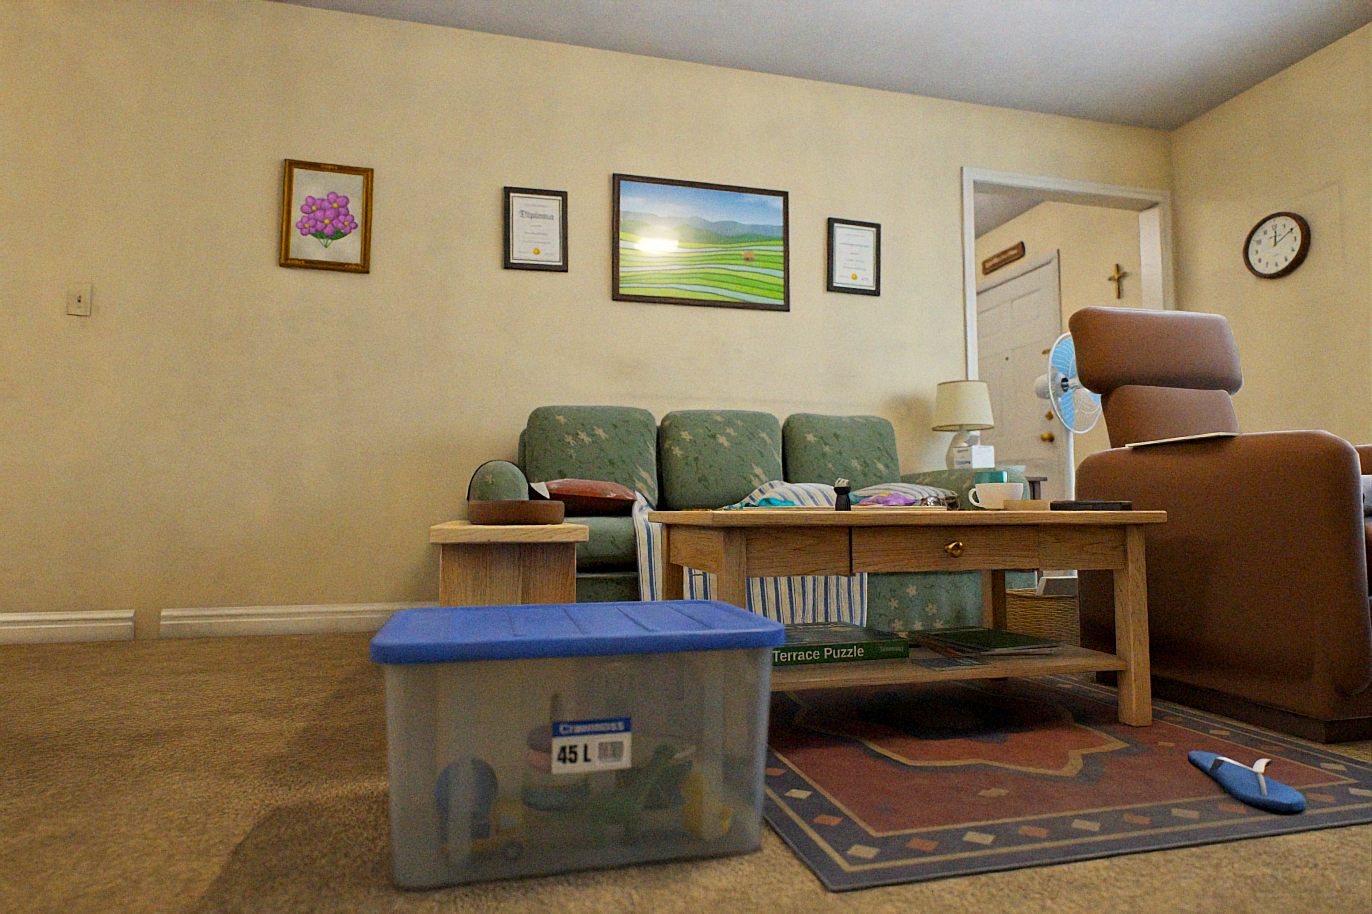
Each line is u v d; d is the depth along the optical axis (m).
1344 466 1.487
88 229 2.799
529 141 3.212
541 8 3.042
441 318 3.080
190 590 2.805
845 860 0.993
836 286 3.490
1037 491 3.224
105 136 2.831
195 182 2.894
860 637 1.627
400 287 3.050
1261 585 1.588
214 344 2.875
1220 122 3.768
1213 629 1.688
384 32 3.097
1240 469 1.638
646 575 2.285
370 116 3.063
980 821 1.117
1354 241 3.179
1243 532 1.625
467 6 3.030
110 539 2.754
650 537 2.311
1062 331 4.779
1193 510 1.739
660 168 3.344
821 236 3.511
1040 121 3.844
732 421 3.007
